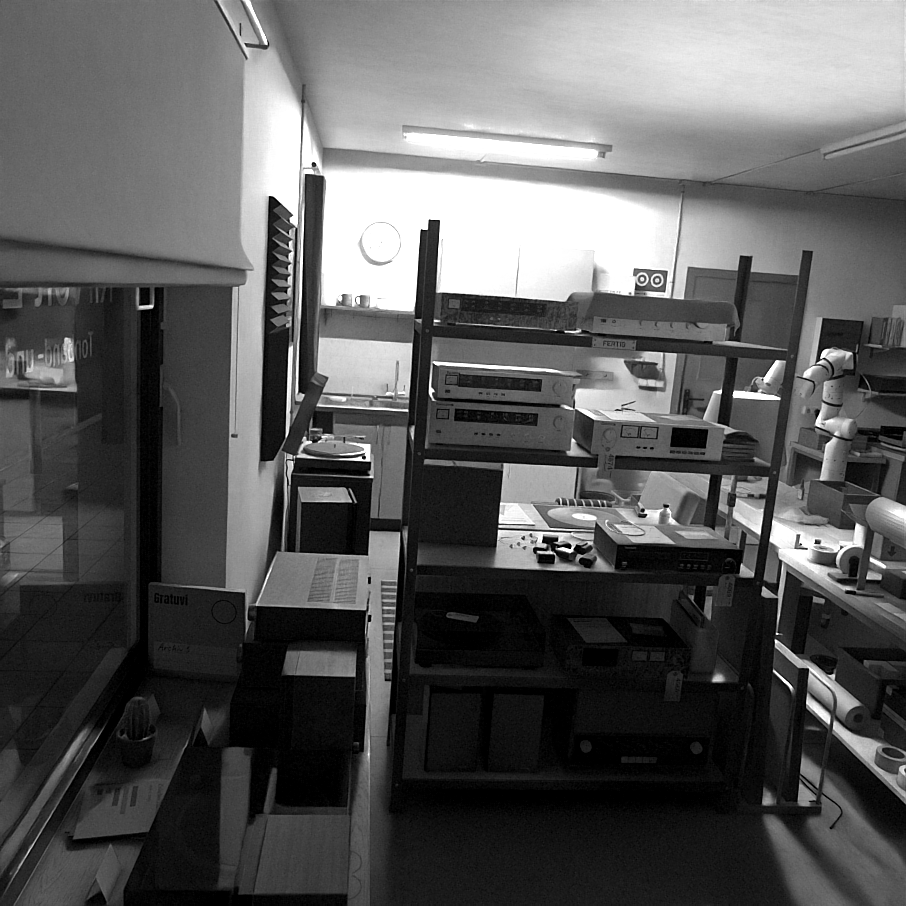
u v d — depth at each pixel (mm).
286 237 3353
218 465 2458
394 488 5954
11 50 831
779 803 2972
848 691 3356
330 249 6147
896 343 6517
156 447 2376
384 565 5300
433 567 2661
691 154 5214
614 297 2587
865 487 6567
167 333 2371
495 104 4248
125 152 1225
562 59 3367
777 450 2694
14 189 829
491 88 3926
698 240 6398
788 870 2667
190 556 2503
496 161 6053
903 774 2723
